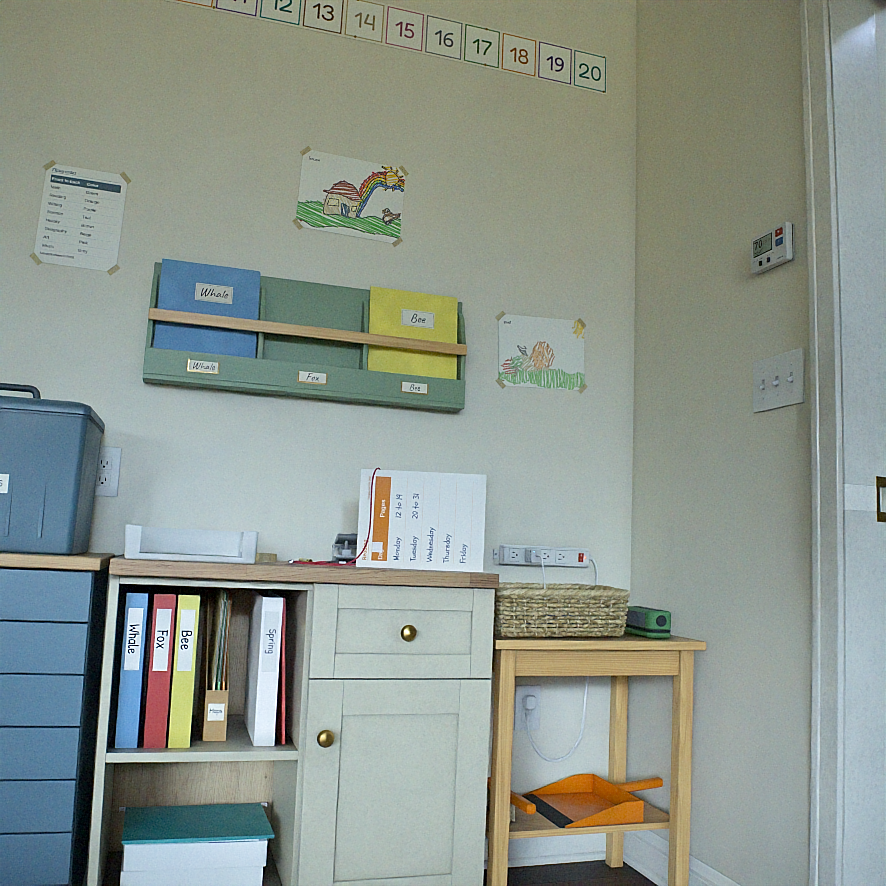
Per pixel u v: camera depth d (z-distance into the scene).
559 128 2.447
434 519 1.874
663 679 2.154
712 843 1.900
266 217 2.158
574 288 2.403
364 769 1.689
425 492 1.881
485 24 2.412
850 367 1.651
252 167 2.161
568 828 1.856
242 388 2.045
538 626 1.874
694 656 2.036
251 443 2.085
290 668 1.853
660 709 2.155
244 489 2.068
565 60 2.477
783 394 1.800
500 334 2.316
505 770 1.793
